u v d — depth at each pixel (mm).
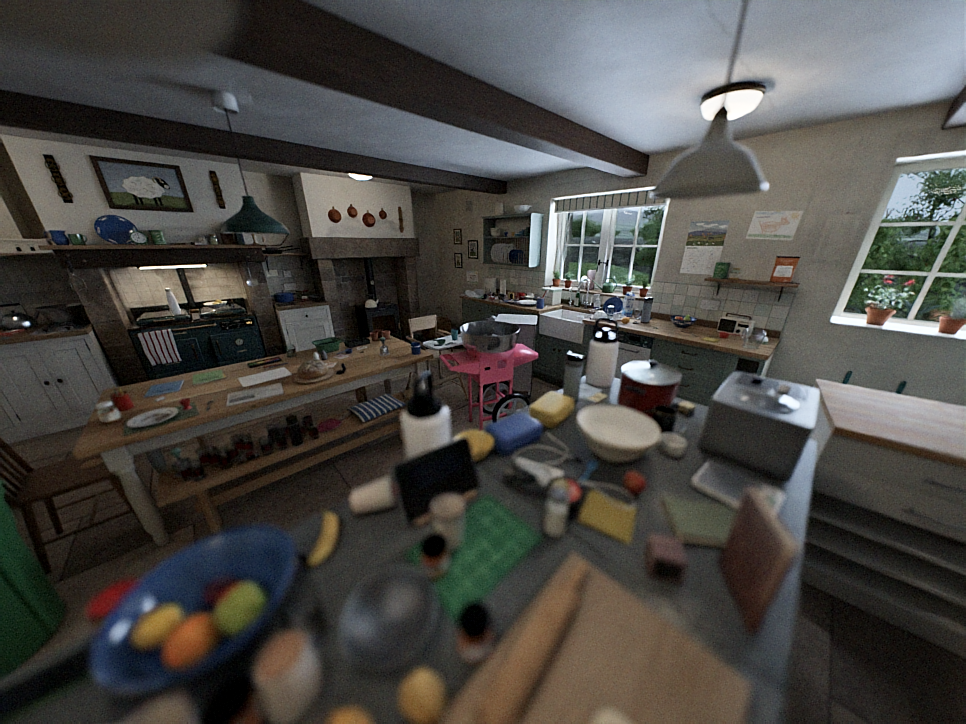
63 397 2874
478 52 1368
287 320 3930
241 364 2484
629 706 525
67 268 2788
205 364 3440
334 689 559
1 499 1264
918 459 1229
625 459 1057
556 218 4052
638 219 3404
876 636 1411
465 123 1709
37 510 2060
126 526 1946
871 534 1401
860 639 1401
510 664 535
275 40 1052
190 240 3285
